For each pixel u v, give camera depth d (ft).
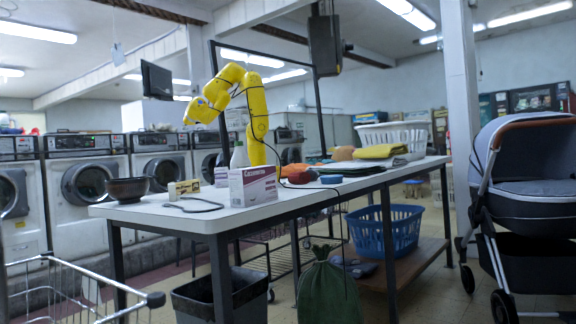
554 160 6.613
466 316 6.352
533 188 5.332
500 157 7.389
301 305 5.427
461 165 9.368
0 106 30.454
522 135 7.017
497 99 22.610
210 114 4.798
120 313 2.317
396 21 19.946
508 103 22.353
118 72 21.617
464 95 9.228
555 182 5.663
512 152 7.297
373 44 24.367
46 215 9.071
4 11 14.174
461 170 9.374
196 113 4.785
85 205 9.415
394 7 16.720
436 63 27.424
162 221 3.287
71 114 34.762
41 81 26.180
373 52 26.103
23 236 8.378
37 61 21.153
